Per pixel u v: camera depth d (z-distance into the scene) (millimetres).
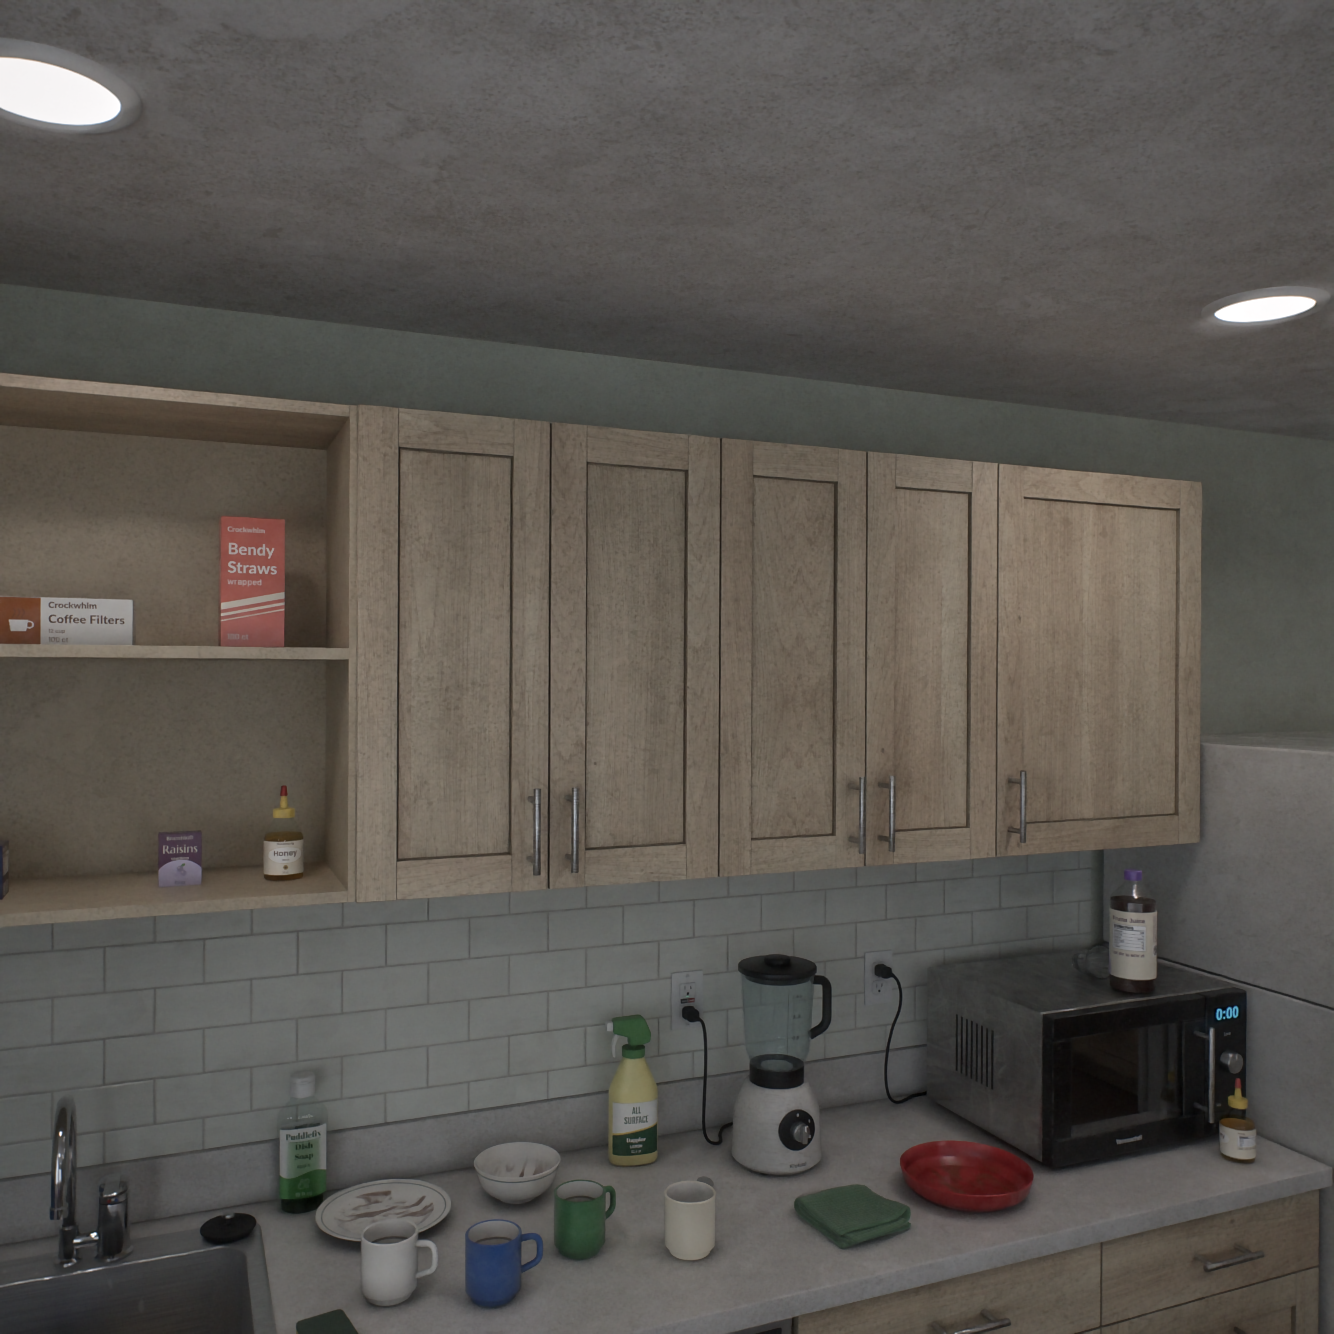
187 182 1459
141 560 1918
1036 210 1534
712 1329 1650
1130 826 2352
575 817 1842
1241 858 2349
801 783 2061
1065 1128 2115
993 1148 2132
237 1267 1824
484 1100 2150
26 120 1279
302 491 2018
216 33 1116
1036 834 2258
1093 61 1159
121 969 1911
